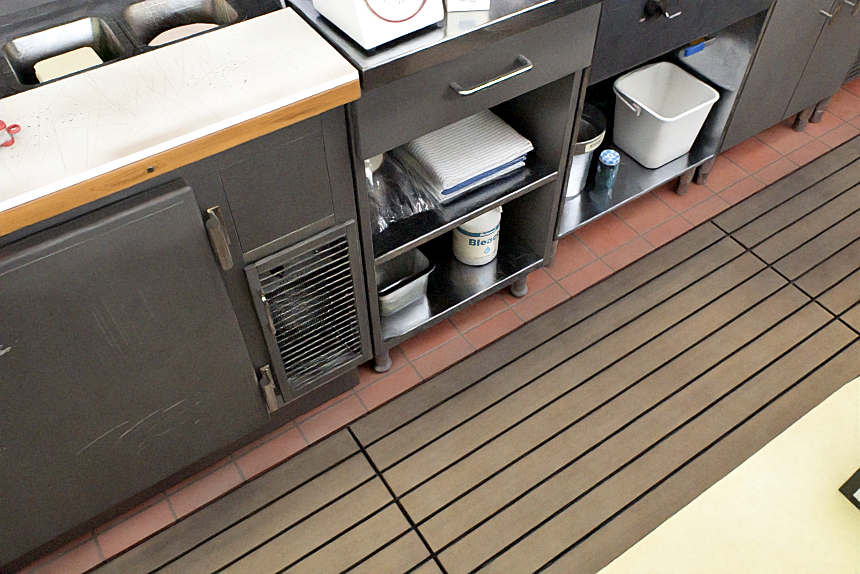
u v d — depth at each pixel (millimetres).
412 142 1540
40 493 1226
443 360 1772
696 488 1553
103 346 1093
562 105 1447
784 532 537
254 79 990
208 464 1576
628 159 2007
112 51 1149
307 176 1156
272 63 1015
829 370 1746
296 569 1447
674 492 1547
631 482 1563
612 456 1603
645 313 1878
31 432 1124
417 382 1731
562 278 1942
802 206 2117
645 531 1492
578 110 1520
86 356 1087
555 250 1921
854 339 1808
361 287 1406
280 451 1615
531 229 1758
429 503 1535
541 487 1556
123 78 993
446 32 1065
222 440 1430
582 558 1457
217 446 1436
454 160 1515
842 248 2017
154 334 1138
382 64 1018
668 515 1514
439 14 1061
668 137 1883
